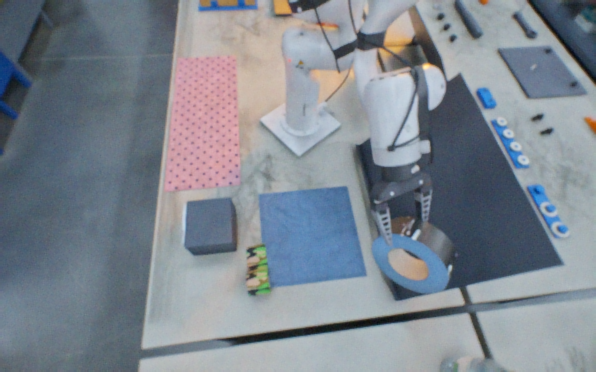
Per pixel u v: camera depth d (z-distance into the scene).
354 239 0.783
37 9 2.237
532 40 1.216
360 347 0.665
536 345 0.683
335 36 0.664
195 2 1.241
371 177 0.847
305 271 0.738
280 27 1.188
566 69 1.122
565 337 0.694
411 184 0.504
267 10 1.237
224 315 0.684
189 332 0.664
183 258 0.741
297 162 0.890
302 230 0.788
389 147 0.456
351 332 0.679
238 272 0.731
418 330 0.687
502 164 0.587
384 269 0.606
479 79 1.095
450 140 0.682
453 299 0.723
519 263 0.533
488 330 0.693
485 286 0.741
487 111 1.021
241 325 0.676
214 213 0.721
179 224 0.782
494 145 0.605
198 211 0.722
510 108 1.033
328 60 0.682
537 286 0.747
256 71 1.064
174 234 0.769
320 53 0.672
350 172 0.881
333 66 0.696
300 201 0.828
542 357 0.673
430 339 0.679
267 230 0.784
